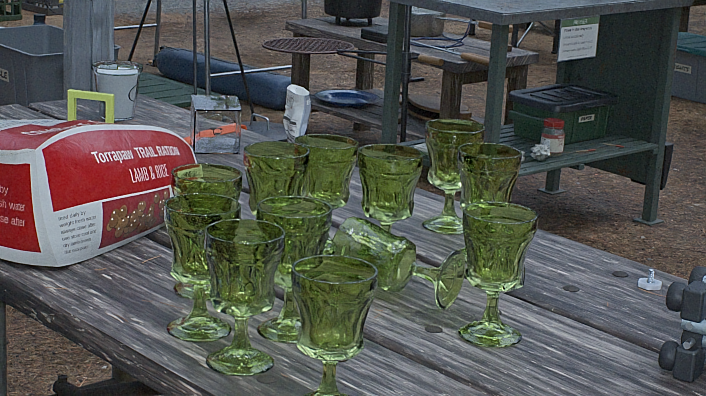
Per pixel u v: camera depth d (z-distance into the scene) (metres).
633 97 4.776
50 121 1.975
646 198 4.751
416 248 1.924
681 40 6.890
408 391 1.470
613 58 4.814
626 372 1.550
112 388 2.265
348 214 2.056
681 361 1.528
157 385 1.512
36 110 2.590
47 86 5.463
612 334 1.675
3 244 1.766
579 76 4.932
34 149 1.718
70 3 5.198
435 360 1.555
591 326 1.697
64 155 1.750
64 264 1.766
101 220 1.799
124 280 1.740
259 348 1.558
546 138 4.426
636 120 4.781
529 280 1.822
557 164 4.362
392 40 4.353
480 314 1.696
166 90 6.226
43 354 3.423
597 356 1.590
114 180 1.809
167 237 1.910
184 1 8.774
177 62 6.461
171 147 1.953
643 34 4.709
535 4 4.170
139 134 1.890
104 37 5.243
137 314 1.635
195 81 4.750
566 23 4.169
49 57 5.428
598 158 4.480
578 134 4.643
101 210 1.796
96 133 1.805
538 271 1.859
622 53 4.783
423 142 4.542
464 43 5.217
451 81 4.893
